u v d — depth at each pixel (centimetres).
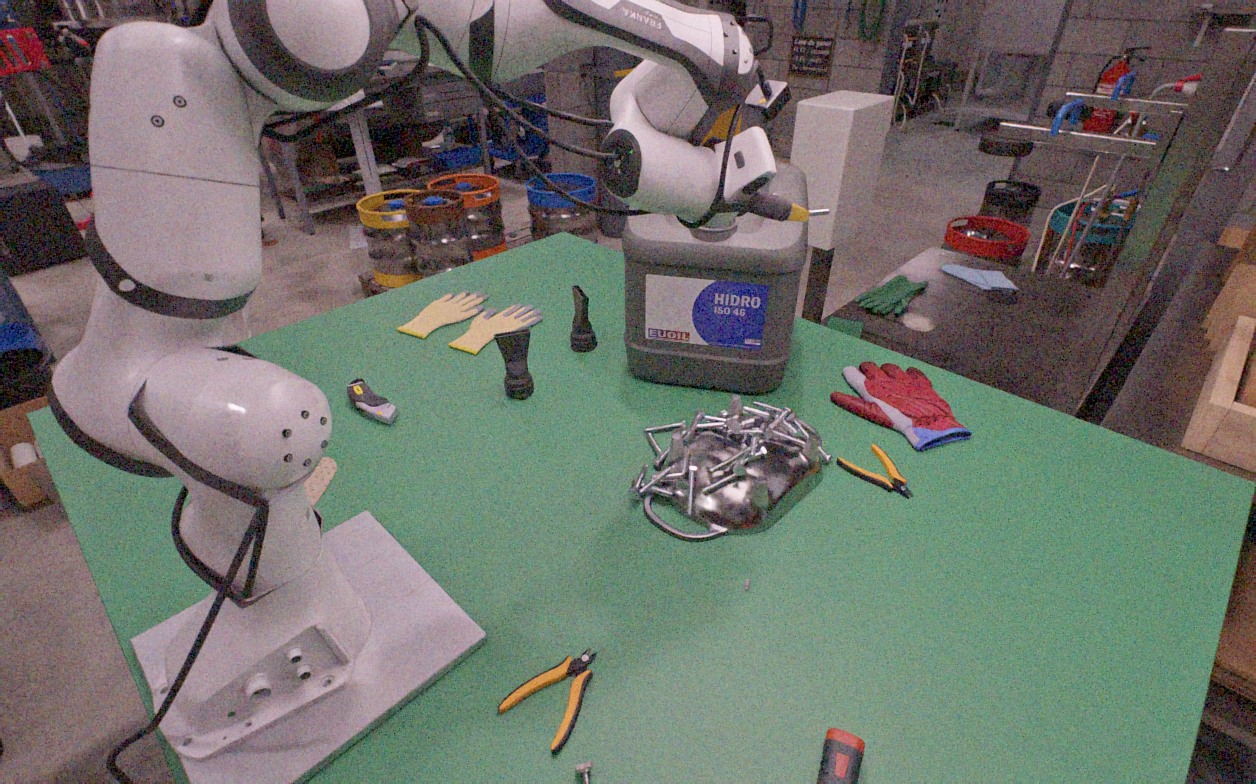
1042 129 134.5
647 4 60.9
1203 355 138.9
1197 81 186.7
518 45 58.4
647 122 71.6
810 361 127.6
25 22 623.3
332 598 68.7
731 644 74.9
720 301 107.3
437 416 113.2
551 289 156.9
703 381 117.6
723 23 65.0
